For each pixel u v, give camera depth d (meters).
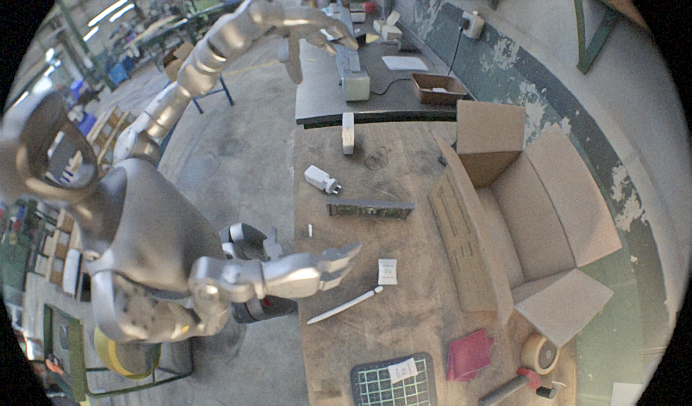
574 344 0.258
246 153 1.673
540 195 0.349
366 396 0.318
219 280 0.249
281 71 2.312
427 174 0.556
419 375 0.333
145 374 0.591
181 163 1.667
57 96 0.063
